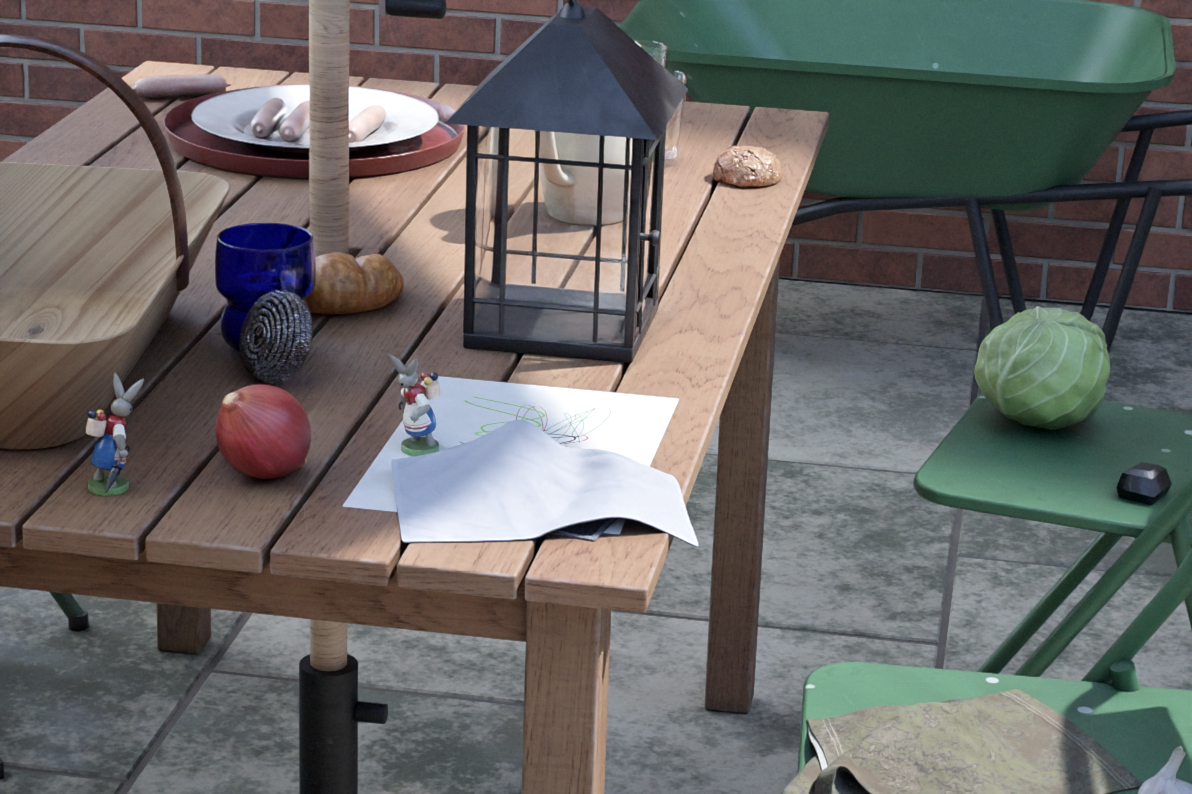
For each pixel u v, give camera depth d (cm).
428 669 348.2
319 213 262.2
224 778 319.5
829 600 371.9
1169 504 277.3
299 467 213.5
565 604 195.7
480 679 346.0
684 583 375.6
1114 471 295.2
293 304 229.3
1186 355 472.3
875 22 471.6
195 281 256.0
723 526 331.1
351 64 505.7
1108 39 464.2
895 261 500.3
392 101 311.7
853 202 437.5
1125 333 482.4
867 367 461.1
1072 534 396.4
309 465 213.9
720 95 427.0
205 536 200.3
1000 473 293.6
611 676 347.9
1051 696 243.6
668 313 251.8
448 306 251.6
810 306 490.6
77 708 334.7
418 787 319.0
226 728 331.2
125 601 364.2
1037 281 496.9
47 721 331.3
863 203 437.0
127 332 209.2
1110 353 472.0
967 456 297.9
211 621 359.3
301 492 208.8
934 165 428.6
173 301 242.9
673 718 337.6
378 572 197.4
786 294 496.6
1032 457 298.3
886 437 430.4
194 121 299.0
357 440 219.3
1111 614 370.8
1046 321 303.8
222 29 507.7
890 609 369.8
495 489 207.1
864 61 471.4
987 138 423.4
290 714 335.2
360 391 229.8
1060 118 418.5
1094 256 493.6
